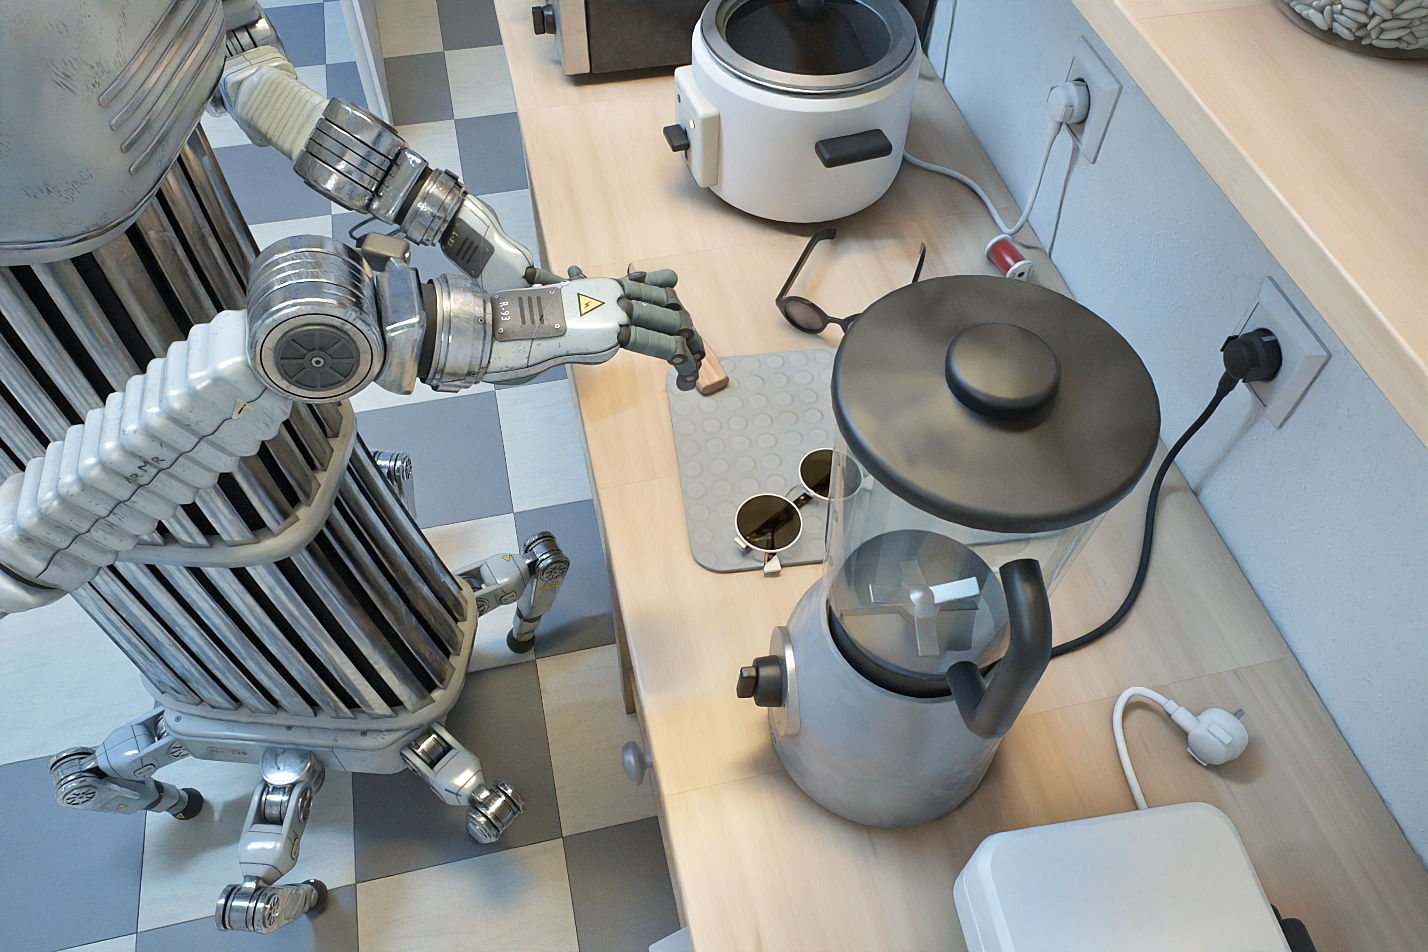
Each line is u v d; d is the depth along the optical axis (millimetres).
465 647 1470
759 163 1035
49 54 640
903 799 686
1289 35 499
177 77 764
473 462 2039
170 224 875
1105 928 614
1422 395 377
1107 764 767
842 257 1079
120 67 700
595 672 1785
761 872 717
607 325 600
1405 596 710
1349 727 784
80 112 677
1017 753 770
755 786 752
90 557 596
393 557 1294
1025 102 1090
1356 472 733
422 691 1394
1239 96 469
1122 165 942
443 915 1551
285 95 905
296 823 1393
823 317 980
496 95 2737
